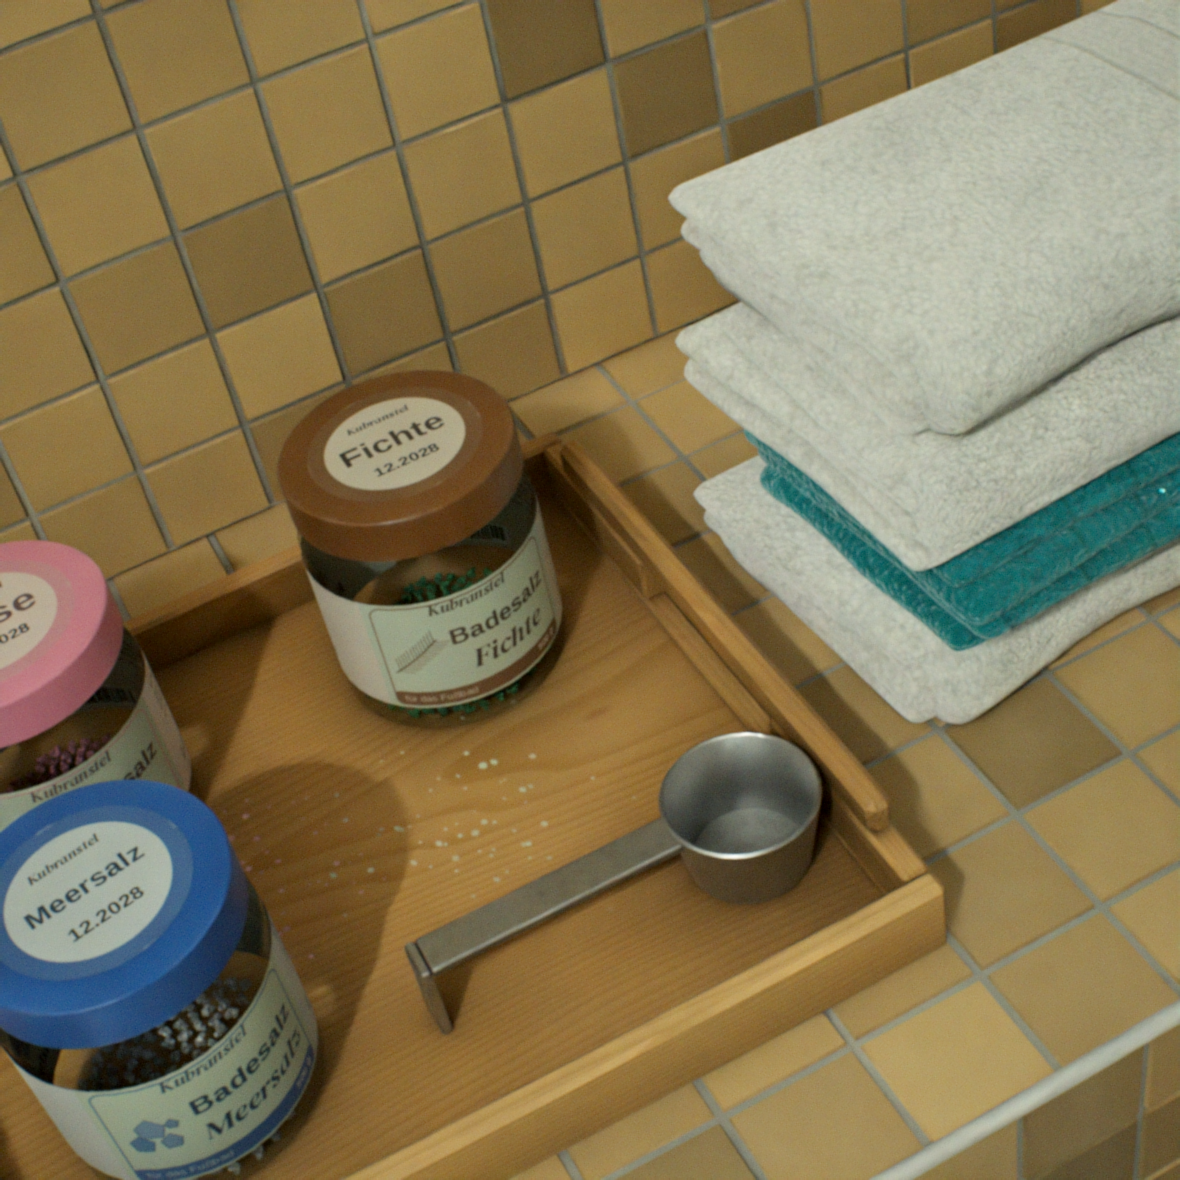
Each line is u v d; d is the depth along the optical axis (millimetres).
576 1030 638
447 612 705
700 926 661
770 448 741
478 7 779
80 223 754
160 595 849
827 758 655
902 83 900
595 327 902
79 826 592
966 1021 625
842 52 874
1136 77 686
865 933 620
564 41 806
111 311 783
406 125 796
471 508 684
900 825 689
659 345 922
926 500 635
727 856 635
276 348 829
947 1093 607
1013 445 640
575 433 884
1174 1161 684
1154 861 658
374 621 709
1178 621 738
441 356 871
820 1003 631
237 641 806
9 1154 638
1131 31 712
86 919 564
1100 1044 610
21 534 824
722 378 705
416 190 816
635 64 828
